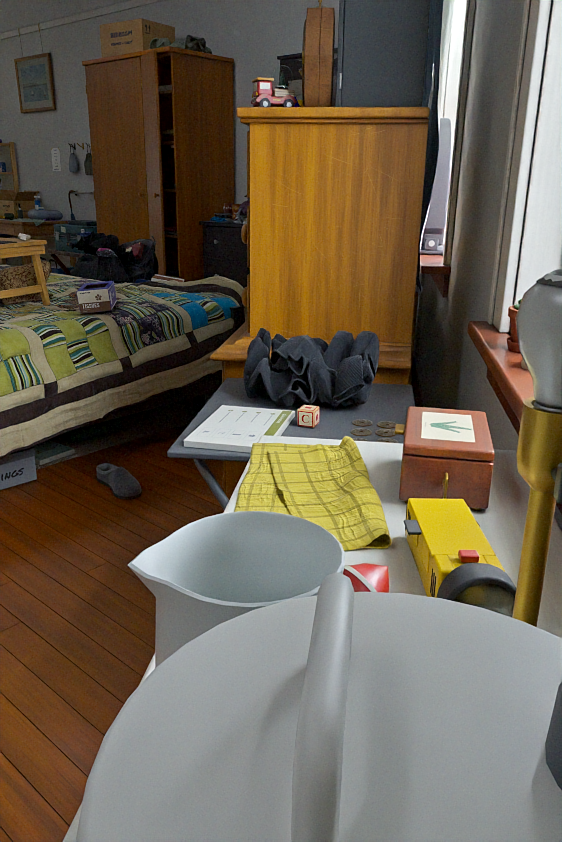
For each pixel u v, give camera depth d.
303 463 0.913
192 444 1.194
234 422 1.285
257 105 1.607
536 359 0.397
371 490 0.799
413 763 0.153
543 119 1.134
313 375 1.364
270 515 0.397
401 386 1.566
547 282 0.389
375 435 1.257
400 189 1.535
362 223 1.569
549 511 0.434
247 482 0.854
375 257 1.589
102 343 2.609
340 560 0.348
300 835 0.128
